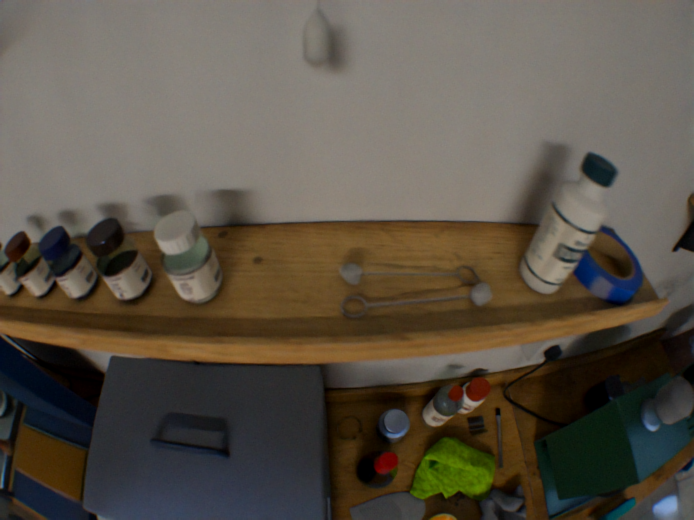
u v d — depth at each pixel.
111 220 0.214
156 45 0.176
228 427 0.395
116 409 0.384
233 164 0.272
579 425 0.482
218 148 0.258
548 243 0.238
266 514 0.314
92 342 0.216
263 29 0.184
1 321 0.197
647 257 0.424
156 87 0.203
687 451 0.481
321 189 0.302
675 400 0.283
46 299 0.239
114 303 0.246
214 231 0.316
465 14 0.178
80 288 0.232
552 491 0.533
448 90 0.230
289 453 0.378
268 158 0.272
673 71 0.167
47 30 0.125
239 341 0.219
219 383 0.441
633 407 0.375
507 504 0.506
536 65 0.204
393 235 0.318
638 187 0.301
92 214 0.290
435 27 0.188
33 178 0.234
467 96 0.233
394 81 0.224
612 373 0.749
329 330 0.242
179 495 0.313
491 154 0.278
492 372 0.732
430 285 0.275
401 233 0.321
